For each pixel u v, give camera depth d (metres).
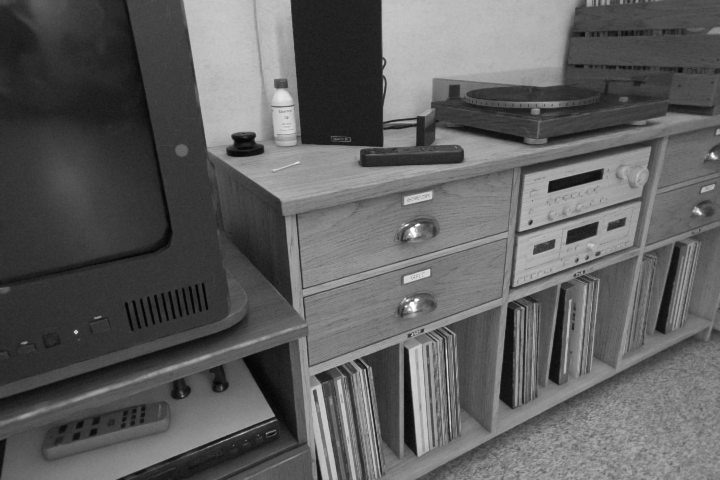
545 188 1.086
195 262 0.593
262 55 1.095
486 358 1.214
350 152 1.027
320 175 0.866
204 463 0.735
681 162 1.302
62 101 0.483
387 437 1.229
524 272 1.139
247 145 1.025
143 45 0.496
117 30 0.488
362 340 0.944
